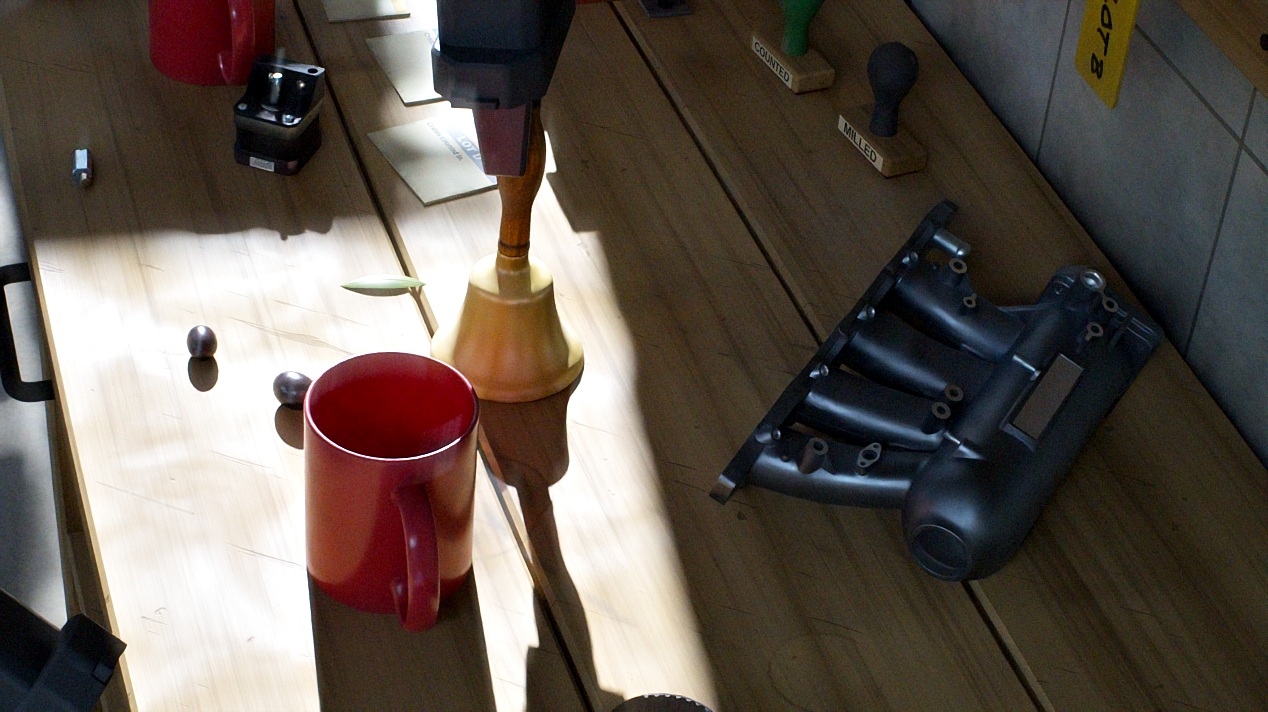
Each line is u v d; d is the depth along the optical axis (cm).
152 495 118.8
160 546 116.0
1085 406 120.8
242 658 110.7
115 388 125.0
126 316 129.8
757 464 119.4
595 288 135.2
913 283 128.8
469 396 112.2
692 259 138.1
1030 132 150.7
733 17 160.1
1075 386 120.0
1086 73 132.3
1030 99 150.1
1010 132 153.4
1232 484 126.4
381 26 155.6
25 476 245.9
